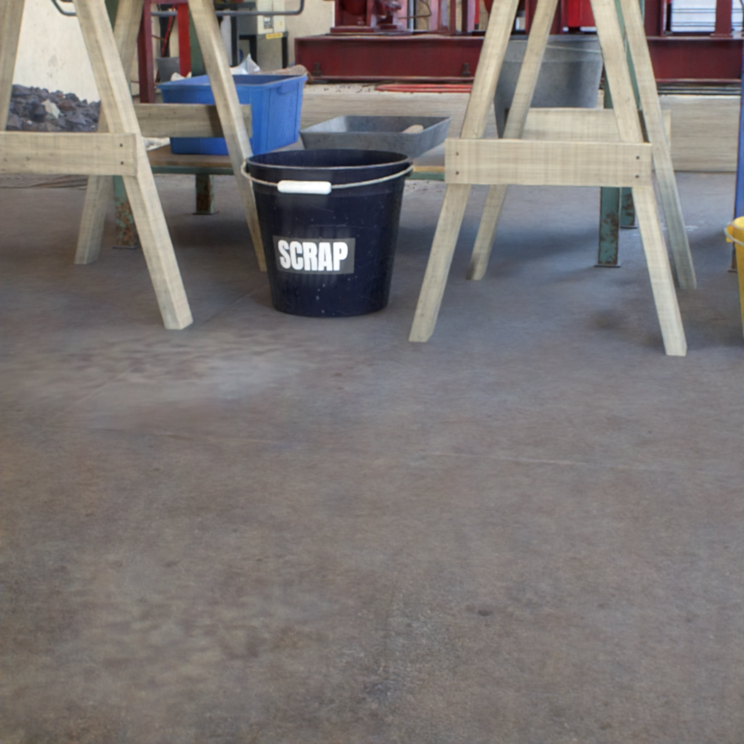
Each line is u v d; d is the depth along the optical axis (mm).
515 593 1385
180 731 1134
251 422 1934
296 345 2345
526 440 1848
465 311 2576
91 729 1138
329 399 2038
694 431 1878
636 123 2192
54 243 3298
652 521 1566
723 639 1284
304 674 1226
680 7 8298
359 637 1295
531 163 2223
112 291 2773
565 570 1438
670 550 1486
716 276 2862
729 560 1459
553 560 1463
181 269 2981
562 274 2895
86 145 2399
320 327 2466
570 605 1357
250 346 2341
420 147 3162
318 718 1152
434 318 2380
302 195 2454
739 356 2251
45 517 1594
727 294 2697
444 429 1896
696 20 8295
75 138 2401
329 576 1429
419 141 3130
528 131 2807
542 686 1201
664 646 1271
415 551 1490
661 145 2692
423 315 2348
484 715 1155
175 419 1951
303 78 3428
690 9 8295
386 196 2498
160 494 1663
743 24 5670
